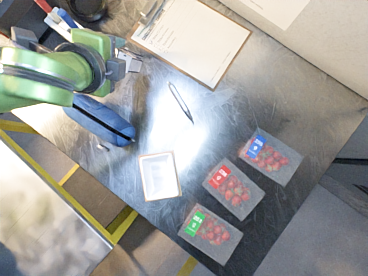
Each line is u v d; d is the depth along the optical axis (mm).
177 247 1334
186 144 496
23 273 445
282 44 514
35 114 512
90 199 1059
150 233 1347
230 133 496
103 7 512
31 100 174
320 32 423
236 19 523
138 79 514
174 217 480
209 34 517
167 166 469
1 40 533
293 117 496
